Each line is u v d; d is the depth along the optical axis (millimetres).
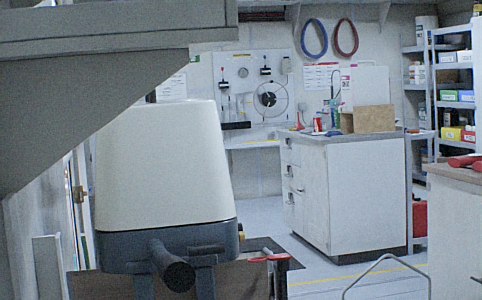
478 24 5730
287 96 6848
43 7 559
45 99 621
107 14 572
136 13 577
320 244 4523
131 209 1228
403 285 3880
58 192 1770
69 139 631
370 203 4403
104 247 1233
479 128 5899
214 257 1254
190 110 1254
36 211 1177
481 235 2490
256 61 6962
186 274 831
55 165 1747
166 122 1244
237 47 6921
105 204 1227
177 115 1248
